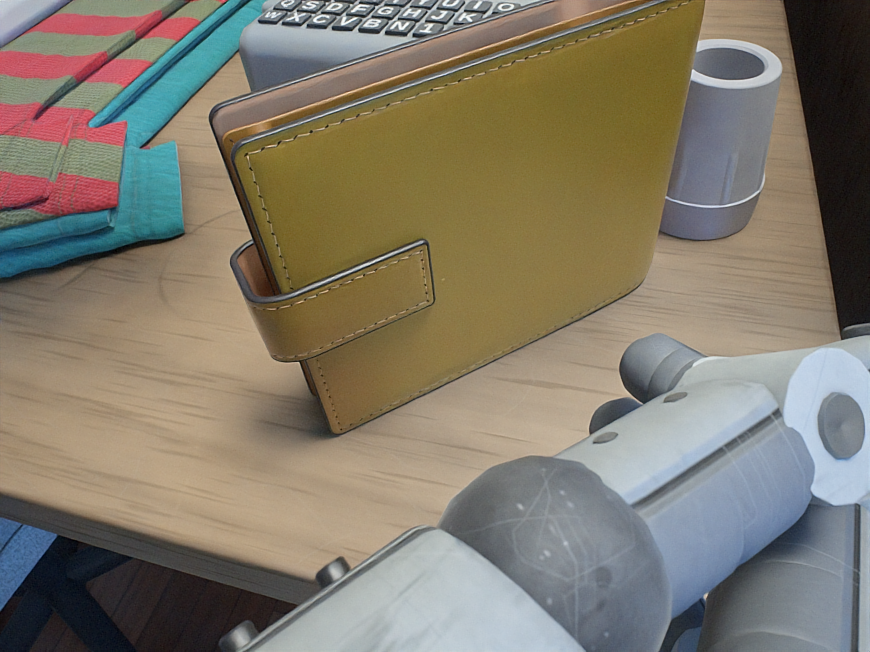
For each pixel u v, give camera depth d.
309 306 0.140
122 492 0.174
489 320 0.178
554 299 0.187
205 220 0.252
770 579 0.060
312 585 0.158
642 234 0.188
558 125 0.144
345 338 0.153
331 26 0.243
